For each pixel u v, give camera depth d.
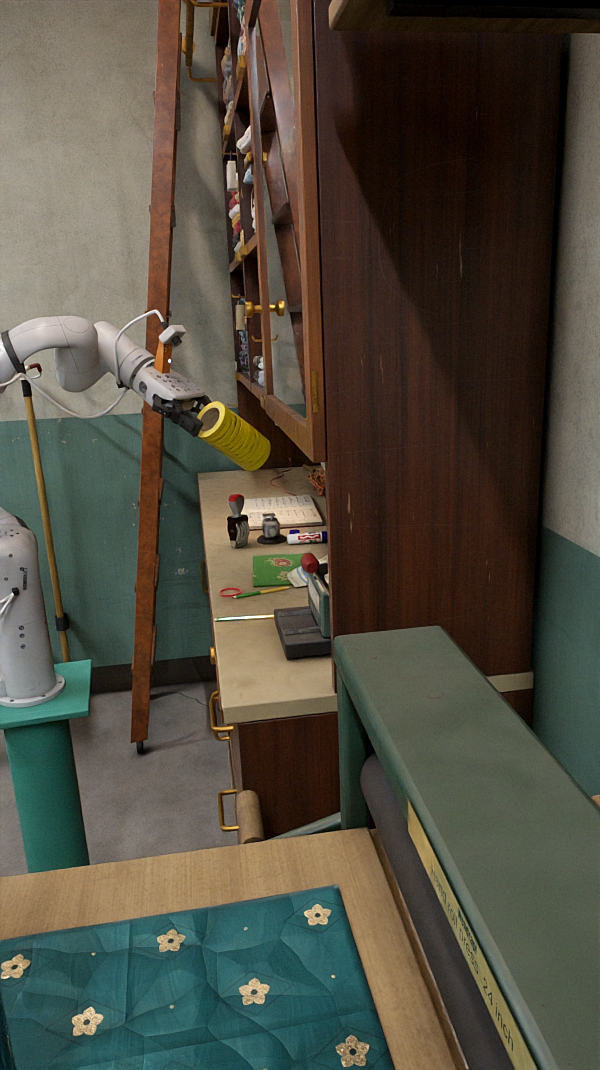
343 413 0.921
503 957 0.338
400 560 0.989
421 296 0.896
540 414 0.962
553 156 0.874
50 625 2.696
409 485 0.961
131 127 2.293
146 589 2.229
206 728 2.521
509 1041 0.319
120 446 2.557
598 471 0.862
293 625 1.191
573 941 0.345
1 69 2.199
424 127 0.844
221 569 1.570
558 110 0.861
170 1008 0.533
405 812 0.468
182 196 2.369
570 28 0.713
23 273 2.360
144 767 2.313
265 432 2.581
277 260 1.379
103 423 2.527
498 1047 0.411
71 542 2.624
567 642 0.970
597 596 0.887
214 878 0.658
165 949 0.584
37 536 2.599
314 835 0.707
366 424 0.930
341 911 0.613
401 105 0.834
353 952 0.573
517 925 0.355
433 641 0.668
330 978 0.552
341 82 0.818
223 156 2.280
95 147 2.293
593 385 0.857
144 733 2.361
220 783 2.216
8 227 2.318
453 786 0.462
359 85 0.822
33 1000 0.544
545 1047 0.296
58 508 2.584
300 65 0.809
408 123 0.840
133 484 2.600
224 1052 0.499
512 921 0.358
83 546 2.634
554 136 0.868
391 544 0.980
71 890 0.651
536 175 0.877
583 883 0.380
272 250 1.373
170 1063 0.493
